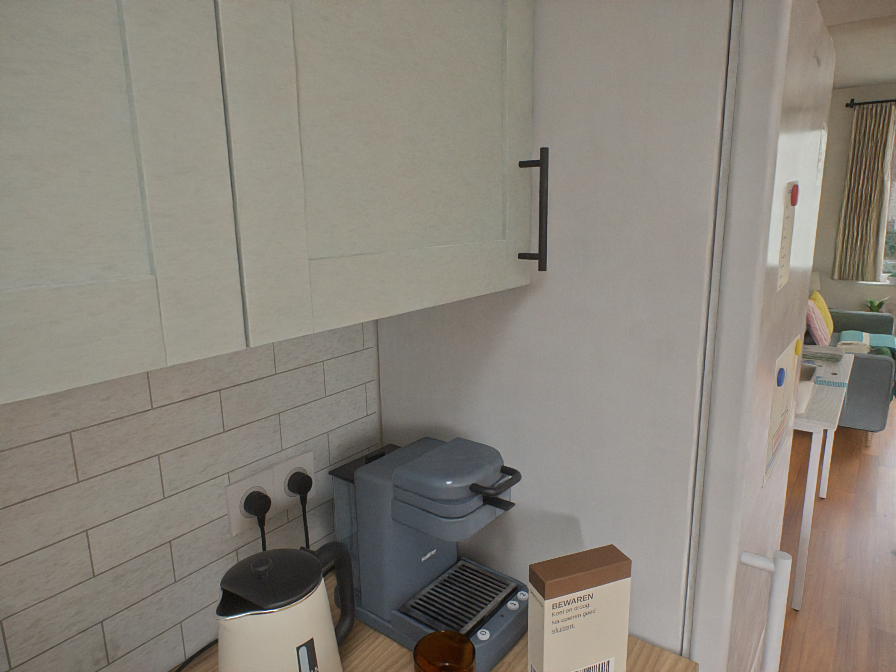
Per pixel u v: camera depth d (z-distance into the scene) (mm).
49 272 385
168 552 831
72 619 736
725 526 804
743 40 689
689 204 755
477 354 995
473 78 735
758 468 882
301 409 998
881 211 5436
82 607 744
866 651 2109
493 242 801
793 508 3104
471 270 765
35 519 690
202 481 861
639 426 850
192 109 441
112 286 410
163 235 435
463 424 1041
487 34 748
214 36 449
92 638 759
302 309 548
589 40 791
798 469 3557
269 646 662
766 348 807
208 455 865
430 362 1060
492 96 773
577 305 872
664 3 729
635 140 780
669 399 817
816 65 893
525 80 819
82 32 384
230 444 893
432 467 840
